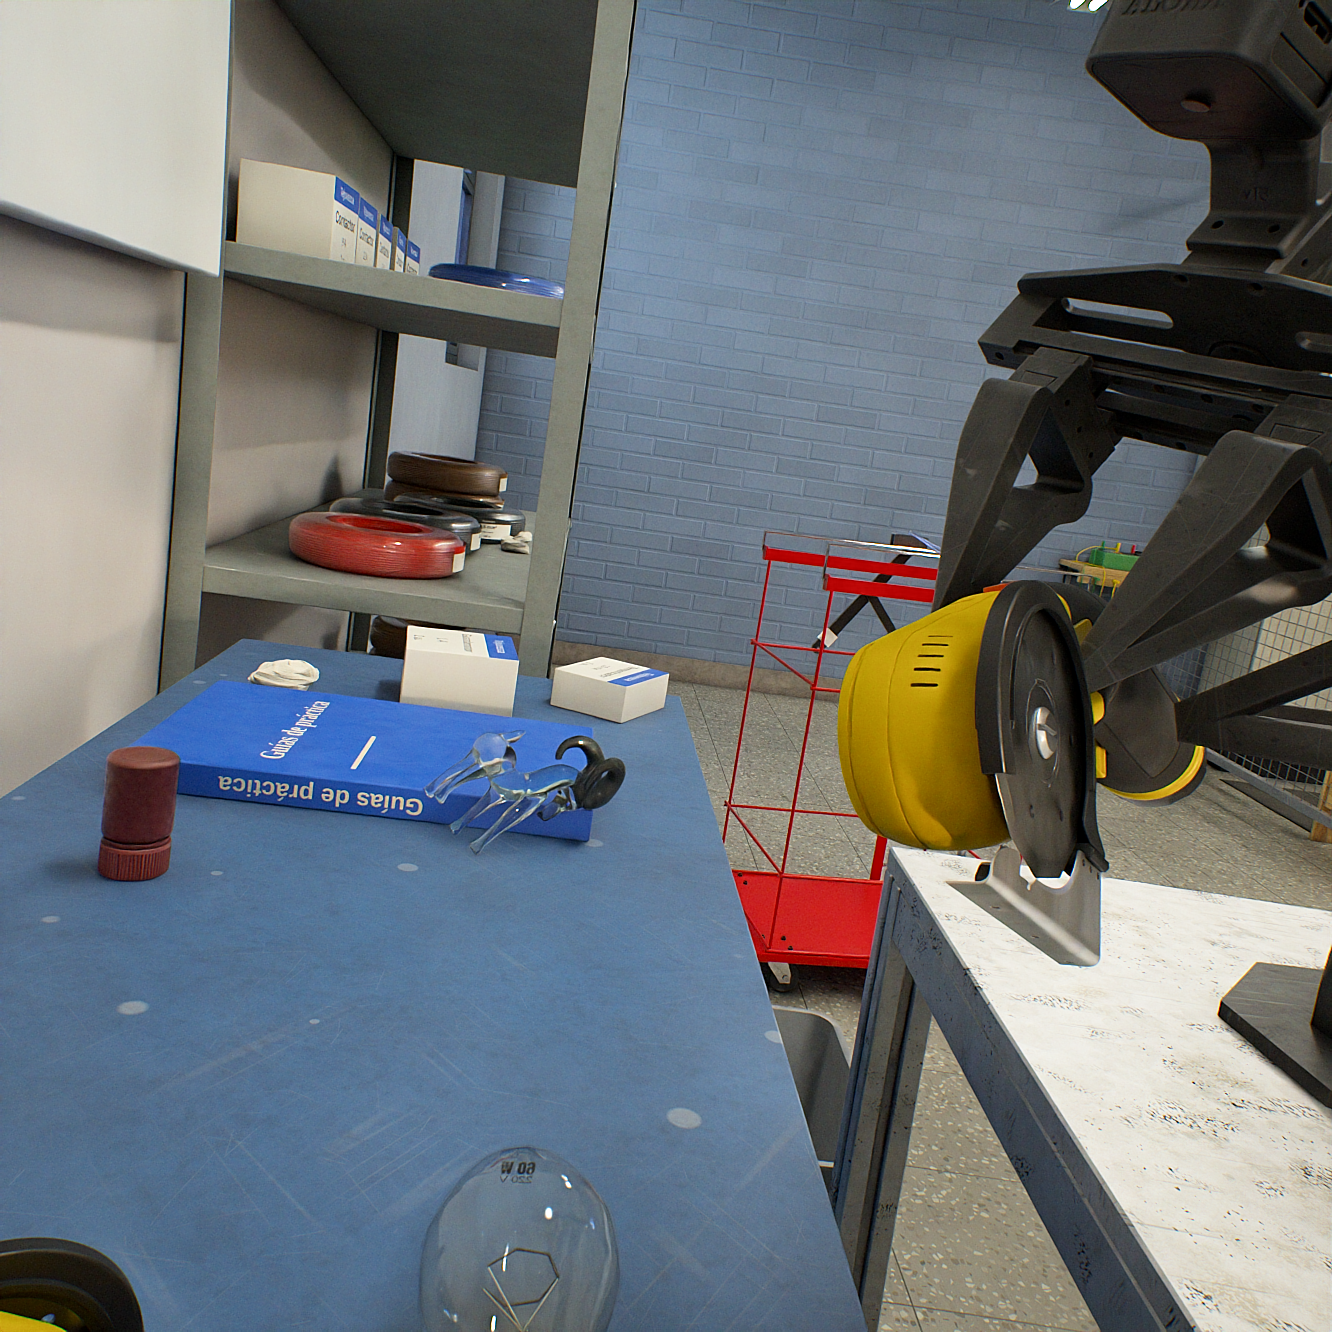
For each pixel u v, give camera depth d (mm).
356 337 2276
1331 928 892
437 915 674
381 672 1191
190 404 1355
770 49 4754
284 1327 385
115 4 989
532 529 2249
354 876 709
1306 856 4030
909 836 305
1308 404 333
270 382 1721
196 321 1340
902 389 5006
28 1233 412
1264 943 840
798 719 4822
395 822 802
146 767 655
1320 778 5061
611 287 4888
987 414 387
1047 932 296
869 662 309
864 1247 934
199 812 774
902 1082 903
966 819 294
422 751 885
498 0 1375
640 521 5064
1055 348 399
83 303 1093
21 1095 479
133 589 1296
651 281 4889
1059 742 315
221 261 1330
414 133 2189
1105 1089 608
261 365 1665
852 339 4962
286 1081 506
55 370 1054
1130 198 4908
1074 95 4831
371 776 815
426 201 2913
